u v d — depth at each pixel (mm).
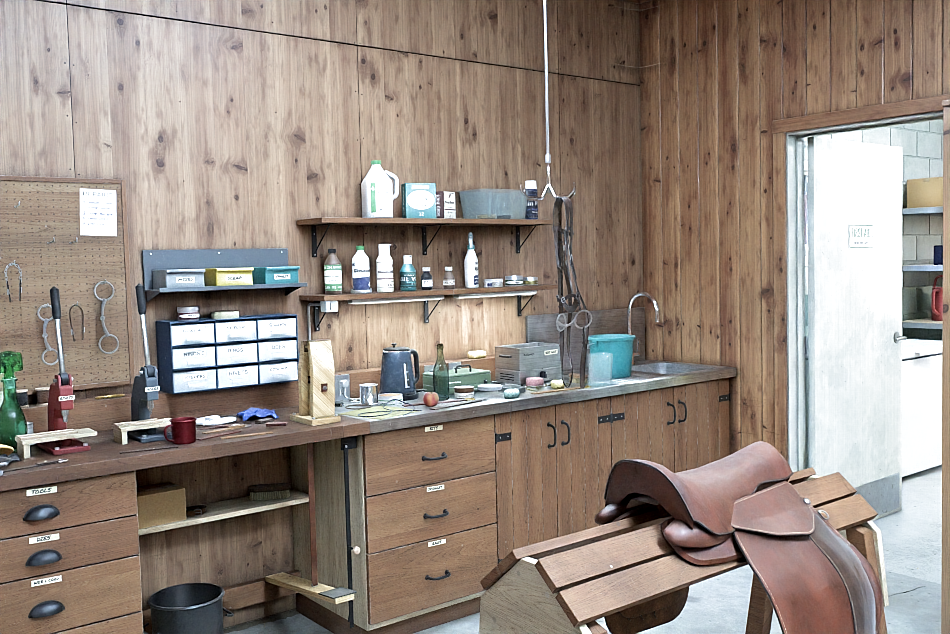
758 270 4732
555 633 1684
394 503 3597
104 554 2929
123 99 3519
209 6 3715
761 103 4664
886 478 5199
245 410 3634
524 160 4759
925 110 4010
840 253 4811
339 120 4092
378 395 3882
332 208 4084
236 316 3687
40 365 3347
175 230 3657
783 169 4568
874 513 2229
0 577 2746
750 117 4719
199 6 3689
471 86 4536
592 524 4272
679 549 1842
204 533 3768
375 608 3558
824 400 4750
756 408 4787
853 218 4887
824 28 4376
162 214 3623
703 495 1893
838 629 1925
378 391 4147
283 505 3760
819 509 2154
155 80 3591
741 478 2026
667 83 5122
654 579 1770
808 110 4464
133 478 2978
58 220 3370
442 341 4475
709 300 4982
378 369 4168
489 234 4633
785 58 4546
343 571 3684
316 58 4014
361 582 3578
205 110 3717
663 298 5228
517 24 4704
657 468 1867
